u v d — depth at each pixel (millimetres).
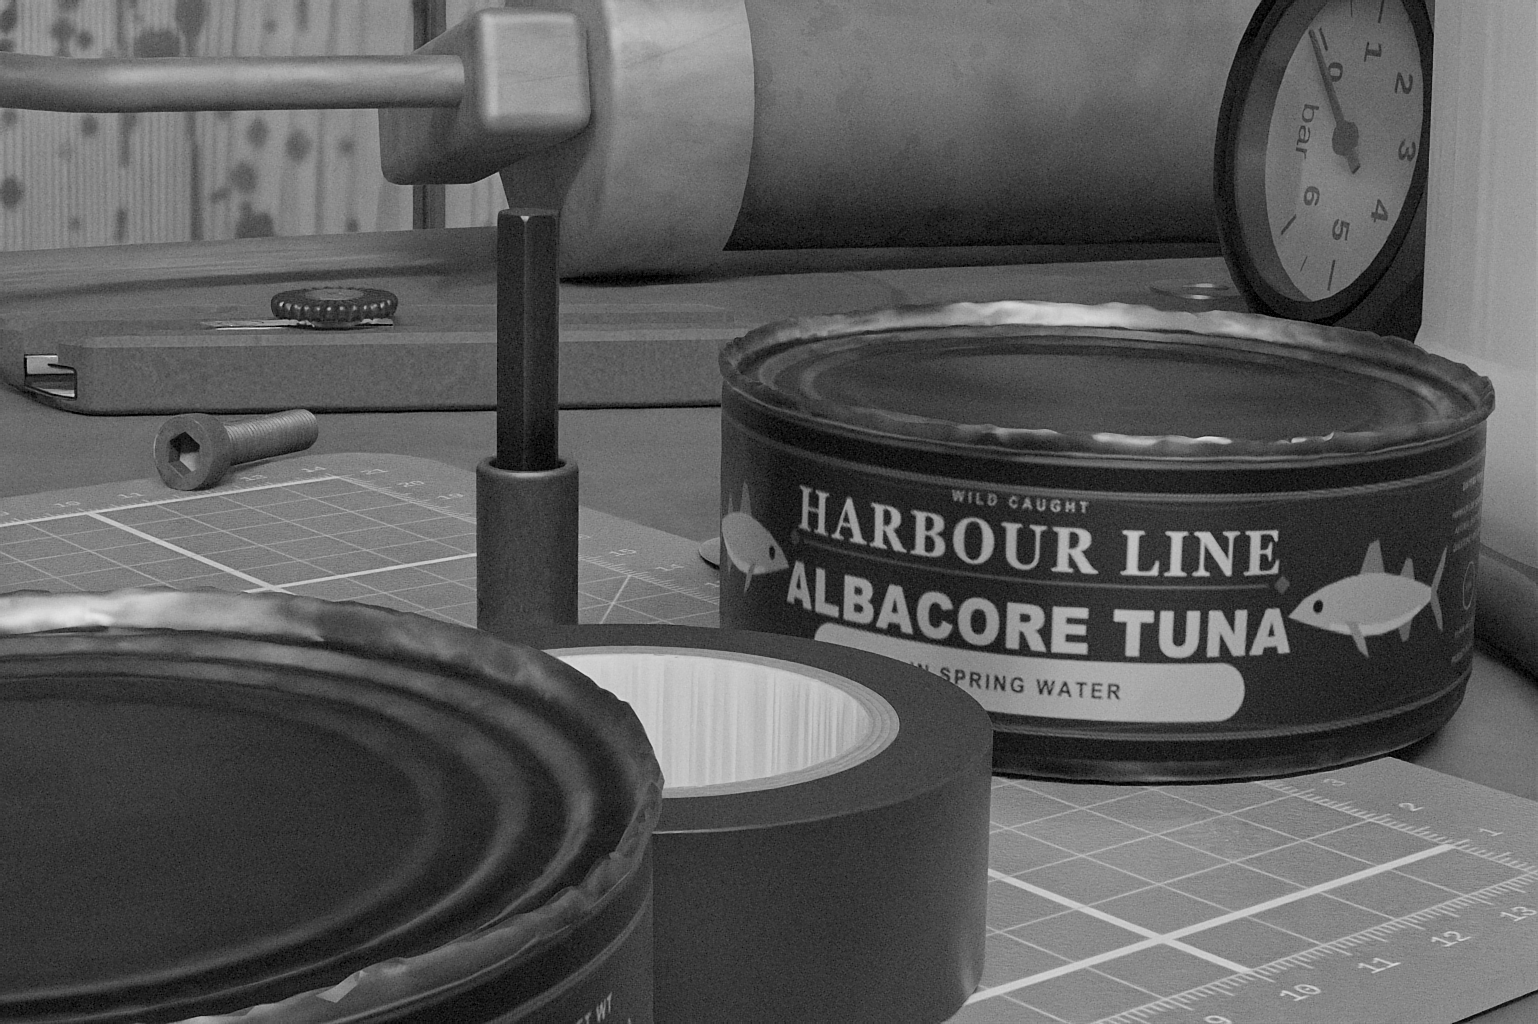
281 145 737
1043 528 302
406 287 636
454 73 607
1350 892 278
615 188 617
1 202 711
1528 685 359
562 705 214
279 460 452
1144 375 356
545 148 626
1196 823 297
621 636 281
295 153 737
